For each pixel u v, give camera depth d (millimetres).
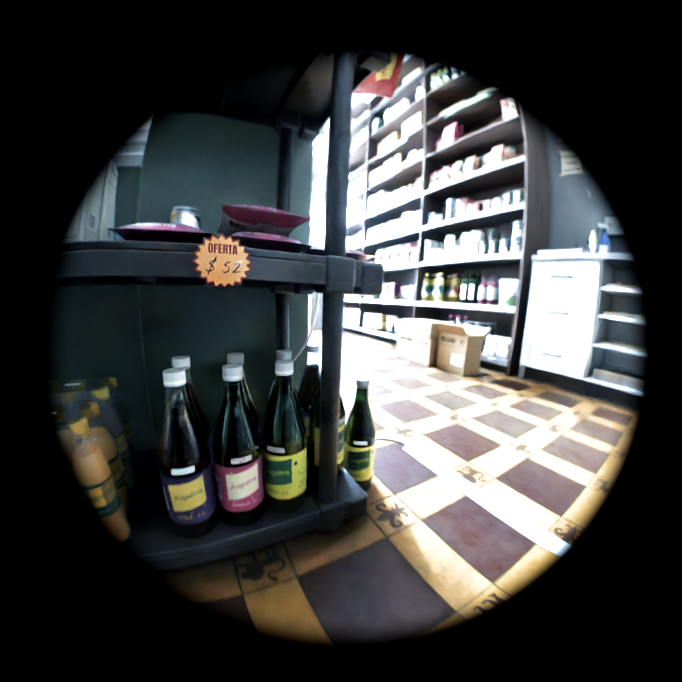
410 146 2663
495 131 1749
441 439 939
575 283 1401
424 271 2559
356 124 3302
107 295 570
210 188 636
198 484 396
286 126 629
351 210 3561
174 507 387
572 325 1435
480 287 1979
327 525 514
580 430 988
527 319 1680
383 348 2683
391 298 2926
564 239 1687
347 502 533
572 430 992
